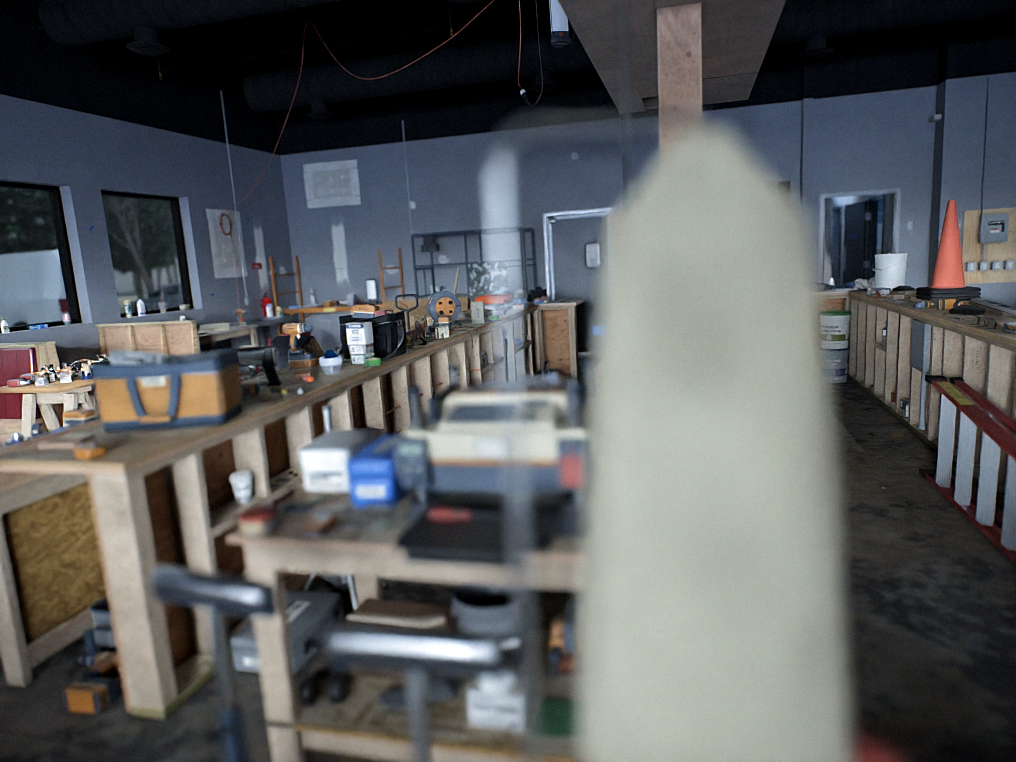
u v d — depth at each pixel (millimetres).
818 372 773
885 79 8969
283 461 3430
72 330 7349
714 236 721
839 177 9310
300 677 2661
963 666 2482
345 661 1278
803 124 9197
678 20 3589
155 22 5859
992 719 2206
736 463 732
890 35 8868
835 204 14163
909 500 4048
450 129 10343
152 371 2669
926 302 5339
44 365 5659
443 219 10623
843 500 4110
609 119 737
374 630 1252
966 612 2830
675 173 766
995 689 2348
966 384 4117
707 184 744
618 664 819
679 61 3623
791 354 736
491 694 1982
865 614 2861
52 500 2864
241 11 5688
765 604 745
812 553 760
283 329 4186
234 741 1573
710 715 761
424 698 1264
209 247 9451
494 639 1200
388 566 1894
